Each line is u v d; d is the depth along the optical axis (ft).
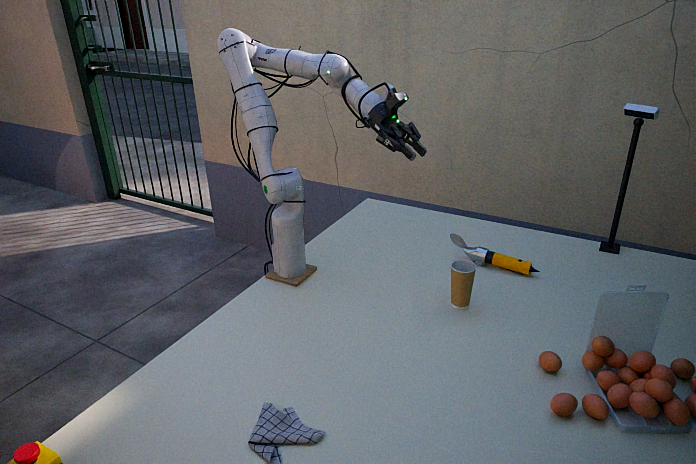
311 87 8.744
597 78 6.514
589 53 6.451
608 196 6.998
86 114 12.785
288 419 3.454
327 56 4.500
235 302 4.763
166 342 8.136
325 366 3.943
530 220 7.692
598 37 6.335
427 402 3.585
